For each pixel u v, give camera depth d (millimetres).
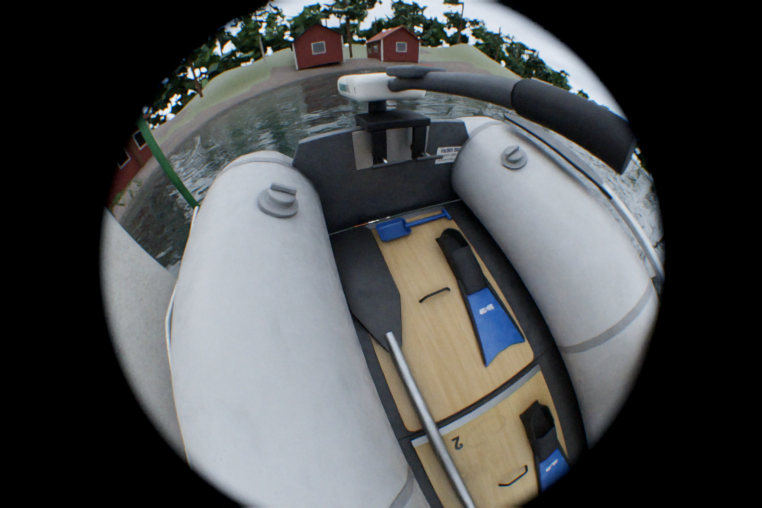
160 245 1266
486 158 428
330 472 102
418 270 531
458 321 451
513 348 399
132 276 169
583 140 66
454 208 678
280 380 142
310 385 158
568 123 69
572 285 270
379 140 361
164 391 157
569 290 278
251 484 61
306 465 97
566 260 283
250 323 161
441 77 164
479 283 479
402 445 304
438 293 493
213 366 120
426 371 391
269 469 80
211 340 134
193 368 111
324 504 72
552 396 314
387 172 497
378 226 602
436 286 504
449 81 156
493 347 402
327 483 91
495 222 461
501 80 103
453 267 511
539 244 339
